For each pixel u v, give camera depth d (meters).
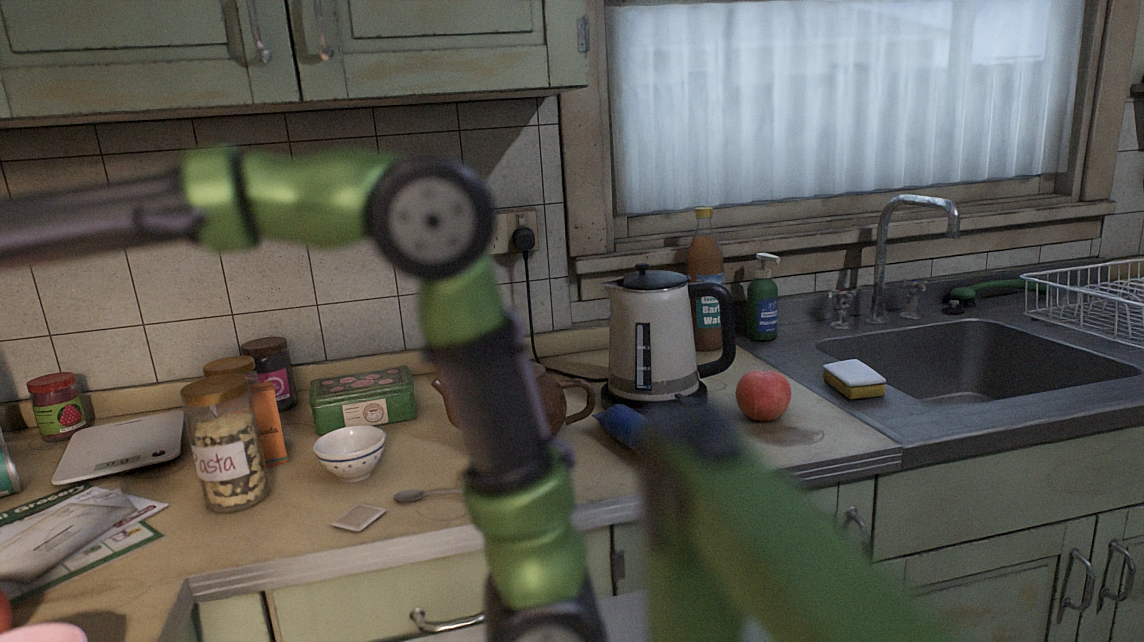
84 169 1.209
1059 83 1.650
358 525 0.885
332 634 0.889
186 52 0.931
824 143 9.911
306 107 1.128
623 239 1.509
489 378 0.446
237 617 0.854
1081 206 1.676
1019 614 1.178
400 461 1.061
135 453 1.107
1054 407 1.099
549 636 0.484
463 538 0.882
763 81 1.482
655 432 0.258
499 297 0.448
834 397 1.189
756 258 1.542
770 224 1.575
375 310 1.388
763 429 1.086
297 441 1.155
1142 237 1.787
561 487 0.477
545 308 1.468
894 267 1.640
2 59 0.887
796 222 1.578
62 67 0.899
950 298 1.668
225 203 0.381
